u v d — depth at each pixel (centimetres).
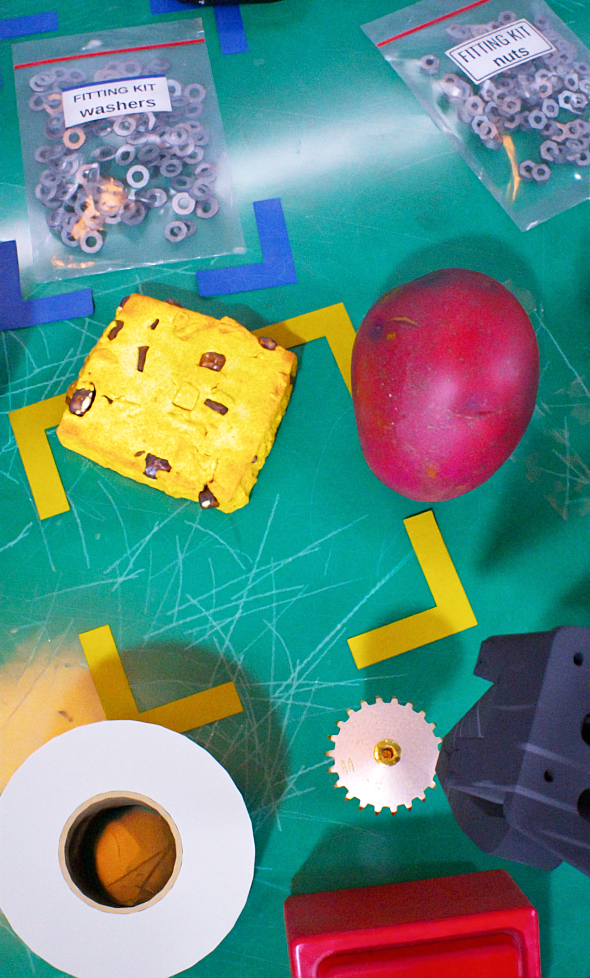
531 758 24.0
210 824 41.0
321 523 49.1
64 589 48.0
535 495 49.6
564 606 48.2
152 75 54.4
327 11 57.0
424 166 54.3
